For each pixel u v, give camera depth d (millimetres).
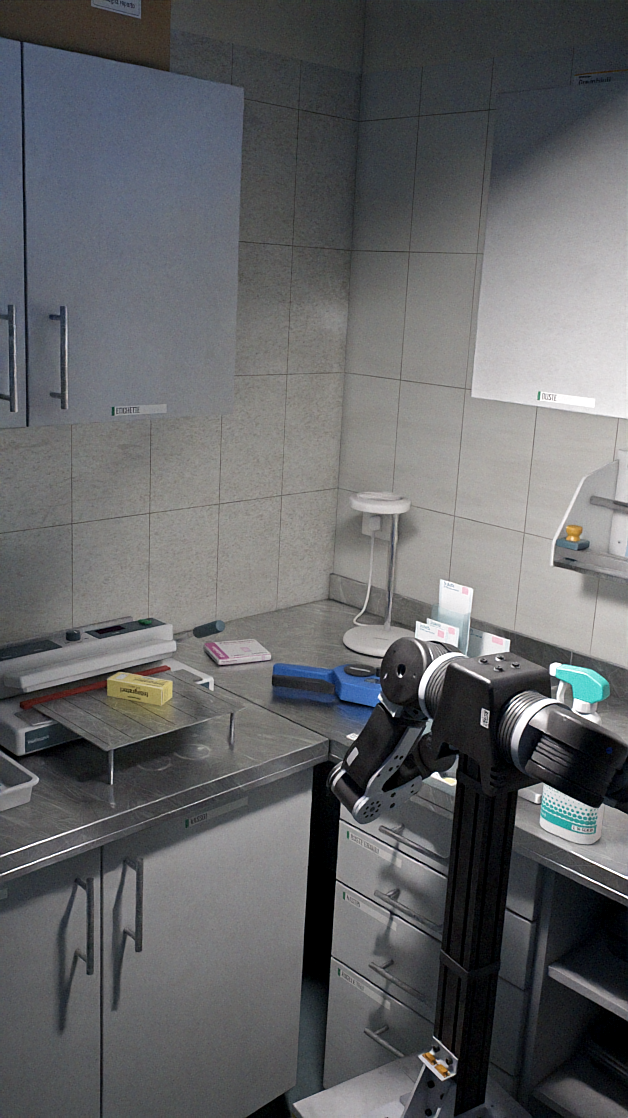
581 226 1852
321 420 2725
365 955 2072
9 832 1616
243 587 2662
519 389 1990
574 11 2154
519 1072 1856
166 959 1880
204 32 2246
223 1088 2063
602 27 2116
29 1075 1721
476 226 2393
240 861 1959
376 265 2620
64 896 1692
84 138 1759
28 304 1753
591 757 1287
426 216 2490
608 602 2283
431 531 2610
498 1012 1845
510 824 1485
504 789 1398
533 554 2404
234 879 1958
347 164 2600
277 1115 2291
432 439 2569
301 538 2767
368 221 2619
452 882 1523
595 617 2311
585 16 2139
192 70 2244
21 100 1673
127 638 2111
